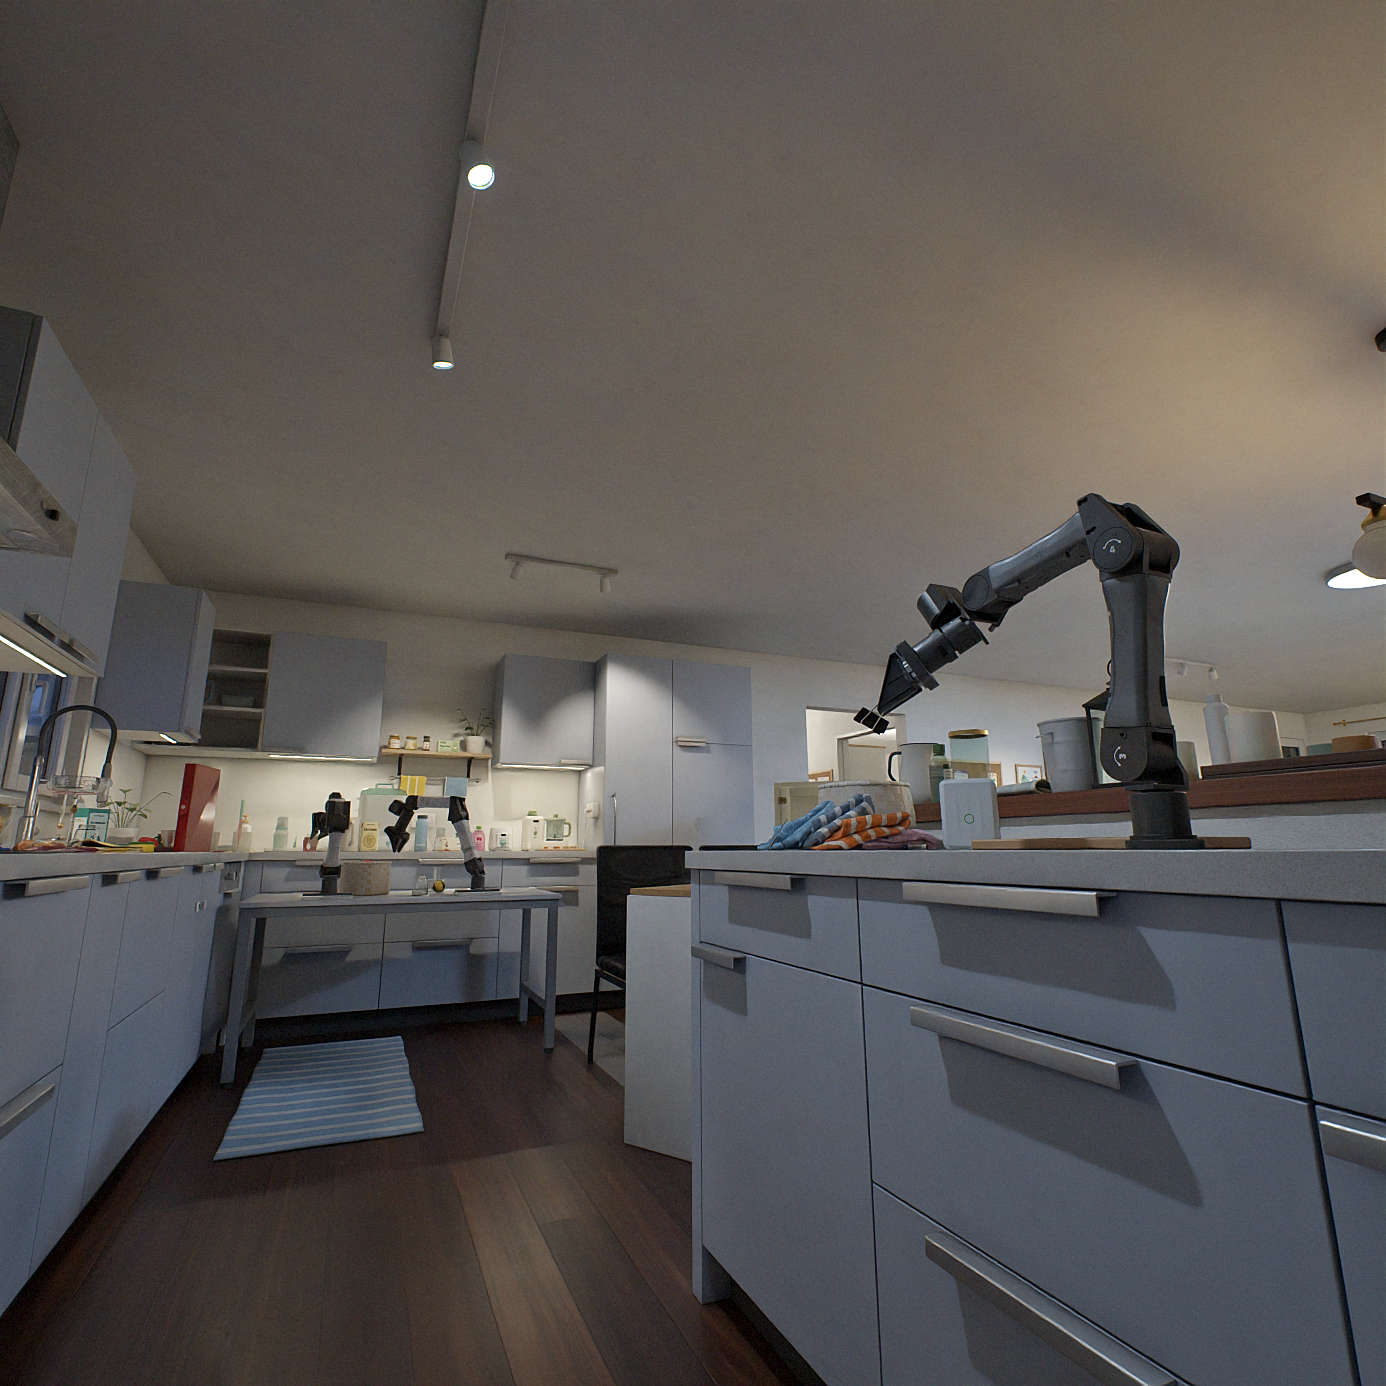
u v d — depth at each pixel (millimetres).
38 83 1528
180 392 2556
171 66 1496
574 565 4098
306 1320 1485
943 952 991
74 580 2070
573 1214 1913
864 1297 1078
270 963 3724
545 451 2943
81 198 1797
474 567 4145
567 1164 2218
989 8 1398
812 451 2951
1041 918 855
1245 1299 636
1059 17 1414
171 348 2333
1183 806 886
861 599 4701
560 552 3941
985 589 1171
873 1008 1112
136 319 2205
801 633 5435
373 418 2714
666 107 1582
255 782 4385
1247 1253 637
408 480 3169
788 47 1465
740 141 1659
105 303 2141
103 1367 1352
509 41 1452
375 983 3889
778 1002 1356
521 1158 2263
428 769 4783
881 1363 1039
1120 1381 696
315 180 1751
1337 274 2050
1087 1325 759
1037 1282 821
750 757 5037
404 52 1471
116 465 2310
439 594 4579
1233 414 2711
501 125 1620
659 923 2438
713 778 4896
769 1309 1301
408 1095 2819
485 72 1482
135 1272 1657
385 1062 3263
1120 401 2629
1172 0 1386
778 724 5899
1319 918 610
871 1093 1101
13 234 1900
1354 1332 568
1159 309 2181
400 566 4126
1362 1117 575
